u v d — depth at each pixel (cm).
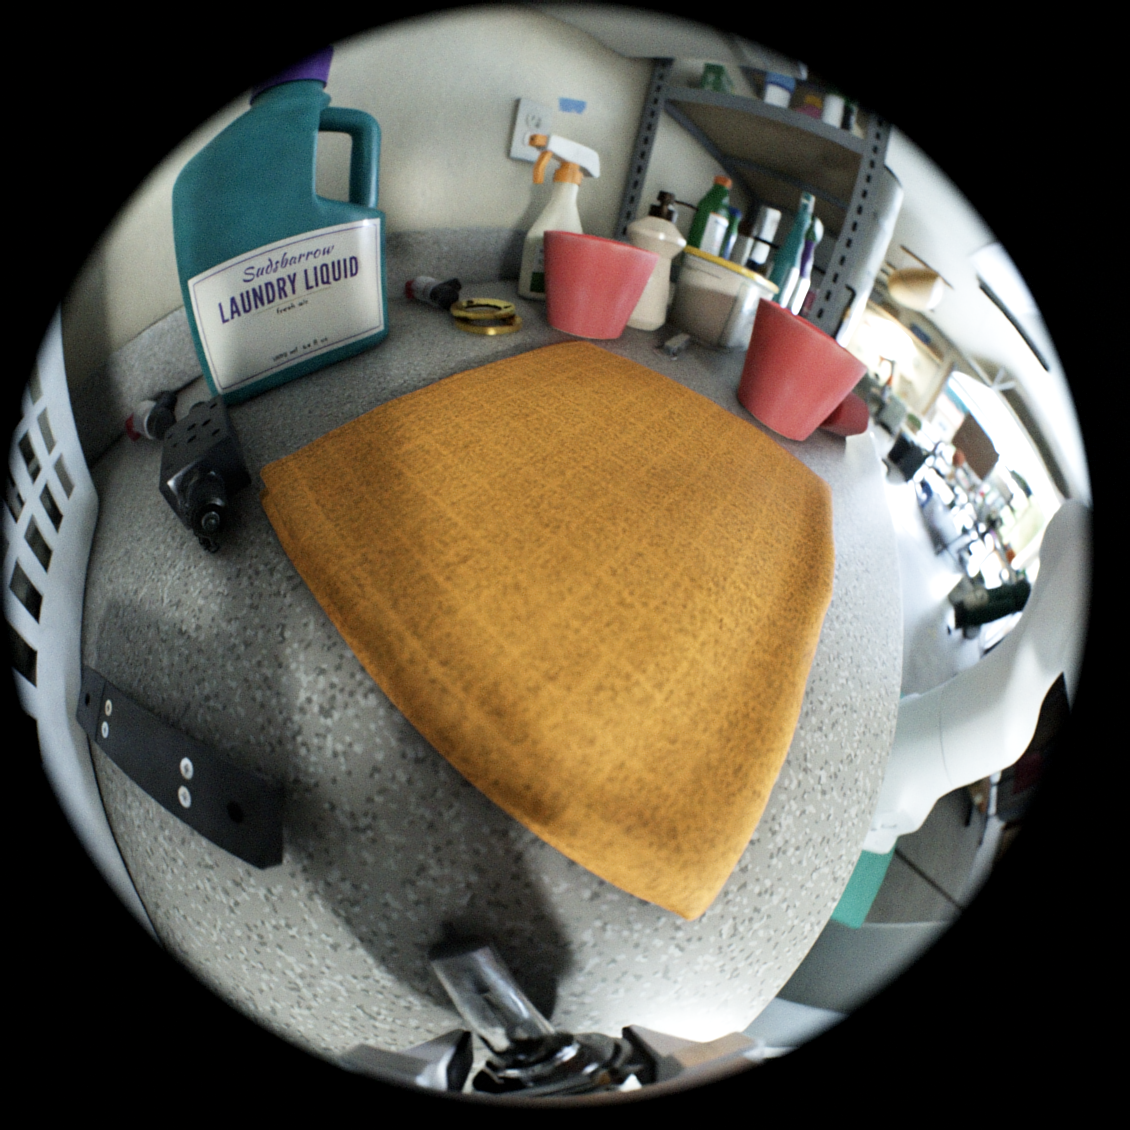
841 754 8.9
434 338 24.0
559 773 7.1
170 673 6.8
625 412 17.2
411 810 7.1
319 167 13.2
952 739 10.1
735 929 5.0
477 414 15.1
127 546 8.7
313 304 15.5
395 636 8.3
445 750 7.7
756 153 30.2
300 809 6.2
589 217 43.0
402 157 18.2
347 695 8.6
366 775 7.4
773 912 5.2
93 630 5.5
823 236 59.8
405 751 8.0
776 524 13.9
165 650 7.2
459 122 17.1
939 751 11.1
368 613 8.5
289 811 6.0
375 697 8.7
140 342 10.5
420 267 31.7
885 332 342.4
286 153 5.2
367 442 13.1
